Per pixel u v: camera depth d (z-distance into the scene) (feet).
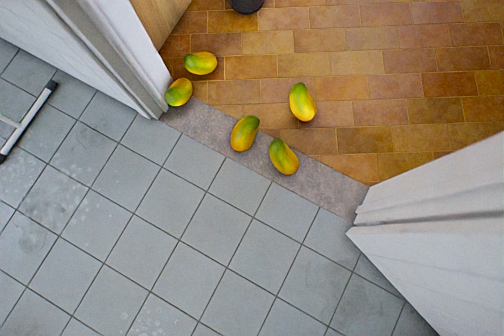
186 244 3.644
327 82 4.043
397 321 3.430
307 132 3.903
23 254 3.642
